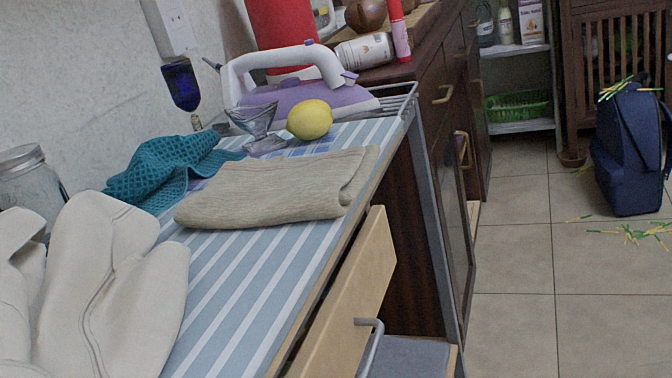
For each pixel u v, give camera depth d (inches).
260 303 17.00
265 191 23.38
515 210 78.09
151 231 20.88
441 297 43.91
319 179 22.14
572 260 64.43
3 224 19.41
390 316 51.81
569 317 56.06
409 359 42.02
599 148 72.93
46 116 28.60
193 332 16.47
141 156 27.69
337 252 20.62
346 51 41.63
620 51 75.97
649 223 67.05
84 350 15.97
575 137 83.59
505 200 81.41
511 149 97.37
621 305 55.65
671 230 64.36
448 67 53.52
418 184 39.44
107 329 17.12
